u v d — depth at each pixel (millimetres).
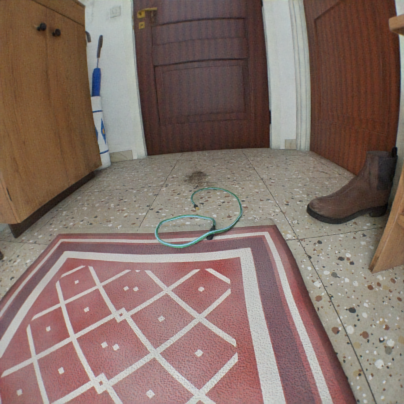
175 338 245
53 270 364
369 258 339
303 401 141
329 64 803
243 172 899
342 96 773
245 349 221
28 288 304
